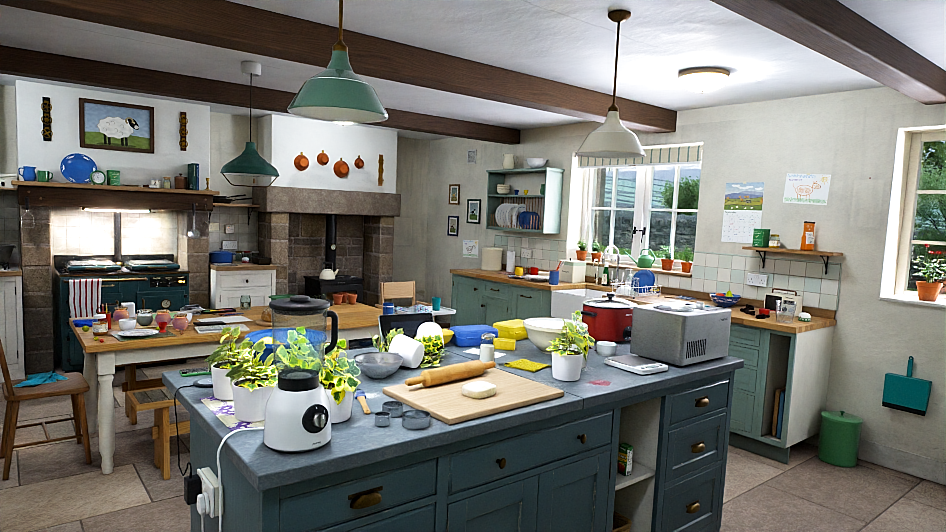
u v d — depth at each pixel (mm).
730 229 4655
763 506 3259
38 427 3924
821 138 4126
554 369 2243
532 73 3890
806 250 4109
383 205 6984
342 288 6615
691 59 3389
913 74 3055
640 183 5532
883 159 3842
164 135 5528
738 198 4598
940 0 2361
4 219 5170
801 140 4230
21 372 4890
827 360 4080
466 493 1776
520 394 1969
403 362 2270
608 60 3494
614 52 3322
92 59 4010
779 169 4355
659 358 2566
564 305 5210
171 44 3544
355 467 1530
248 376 1636
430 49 3422
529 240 6411
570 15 2743
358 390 2003
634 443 2528
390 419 1739
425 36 3169
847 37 2510
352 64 3151
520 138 6487
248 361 1692
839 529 3041
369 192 6856
